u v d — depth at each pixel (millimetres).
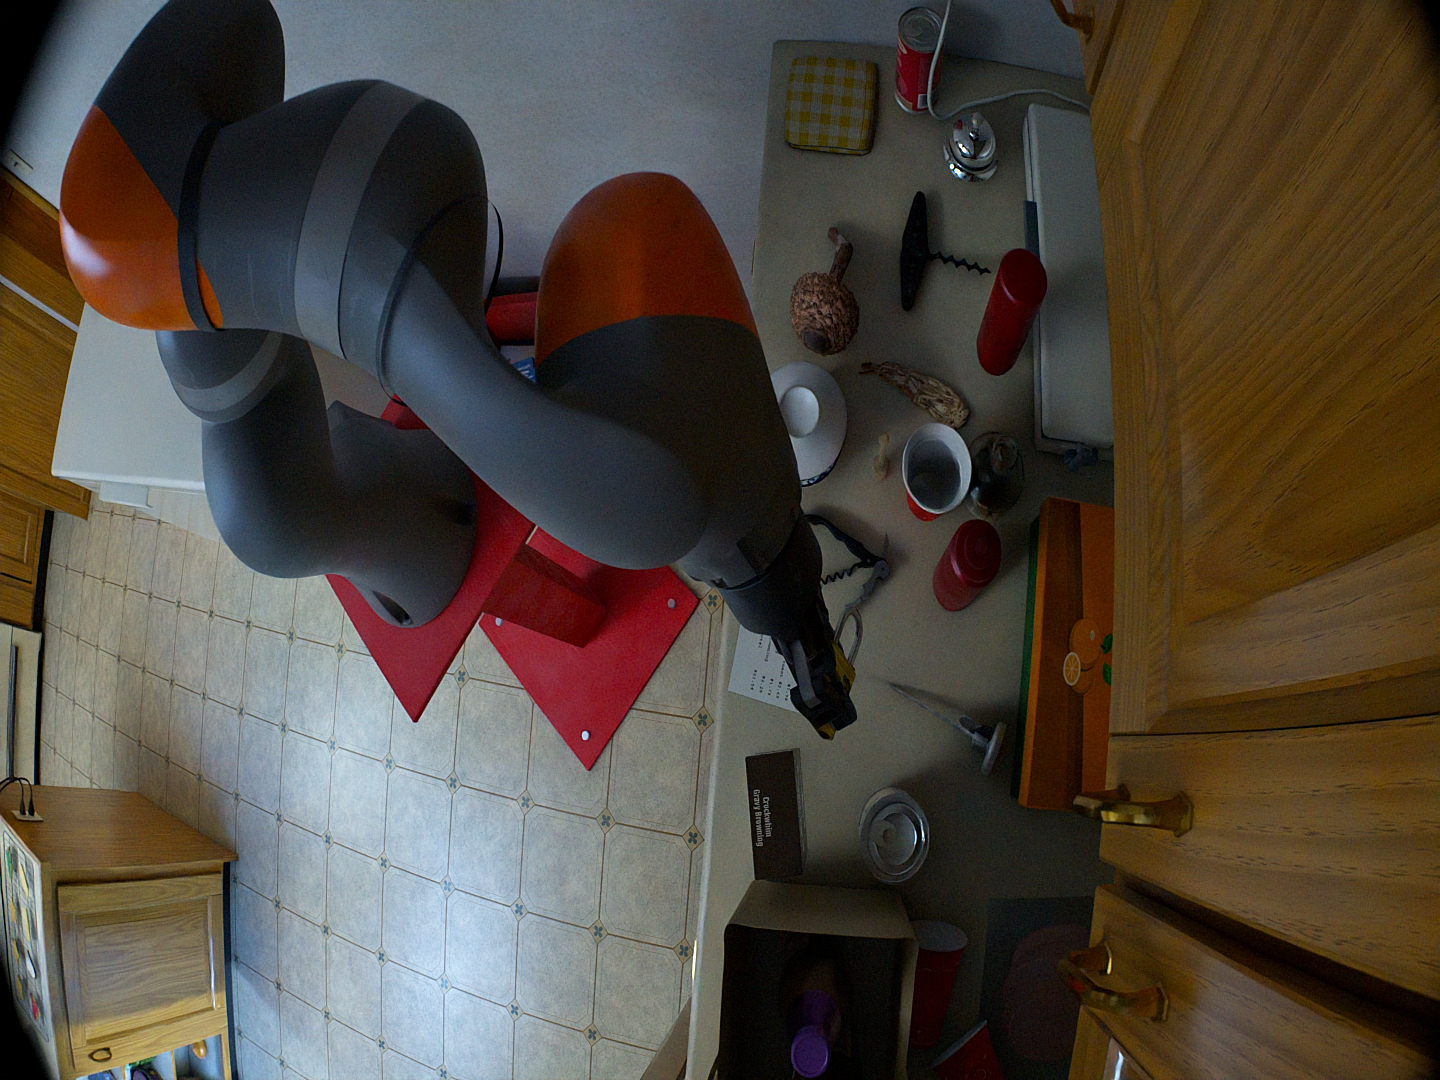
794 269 968
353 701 1950
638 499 369
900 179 968
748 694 897
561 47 1076
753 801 743
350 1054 1800
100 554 2231
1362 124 141
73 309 1995
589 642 1867
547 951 1780
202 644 2067
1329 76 155
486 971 1791
